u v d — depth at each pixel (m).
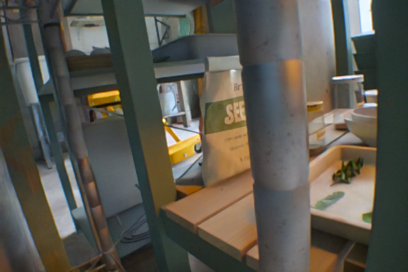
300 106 0.091
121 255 0.579
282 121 0.090
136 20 0.437
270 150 0.095
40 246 0.456
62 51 0.409
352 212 0.337
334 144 0.649
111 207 0.708
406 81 0.133
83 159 0.447
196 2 0.924
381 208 0.162
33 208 0.445
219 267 0.382
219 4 1.164
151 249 0.721
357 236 0.272
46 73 1.765
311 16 1.004
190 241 0.437
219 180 0.504
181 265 0.557
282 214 0.100
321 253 0.276
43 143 1.829
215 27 1.226
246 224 0.363
